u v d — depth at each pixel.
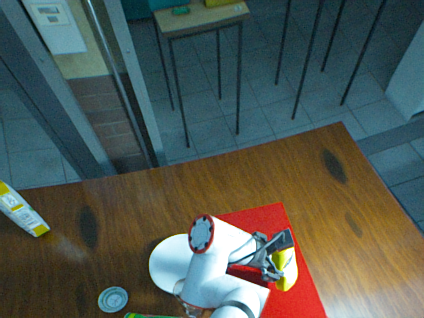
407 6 2.994
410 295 0.849
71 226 0.958
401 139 2.341
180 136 2.398
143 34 2.911
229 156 1.100
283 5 3.085
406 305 0.836
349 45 2.825
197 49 2.843
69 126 1.432
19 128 2.383
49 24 1.031
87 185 1.033
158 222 0.969
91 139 1.349
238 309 0.375
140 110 1.375
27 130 2.378
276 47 2.847
